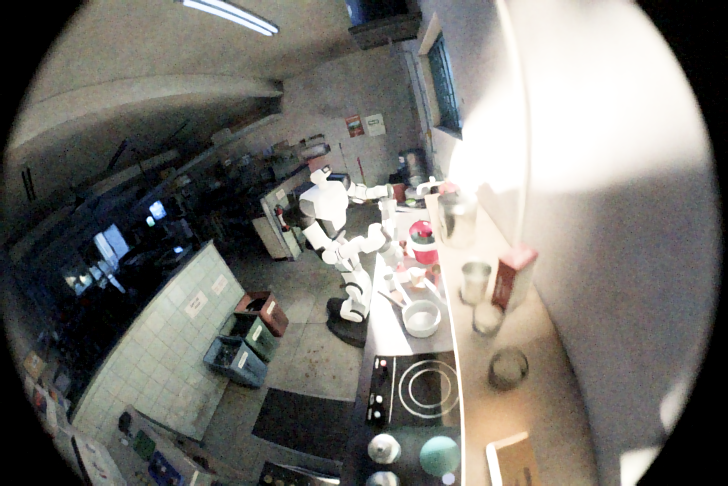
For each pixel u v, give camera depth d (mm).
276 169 4287
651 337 80
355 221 3951
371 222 3745
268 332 1903
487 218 682
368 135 3661
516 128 369
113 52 472
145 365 981
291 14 1230
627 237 133
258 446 1132
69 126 494
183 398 1181
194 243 5409
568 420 165
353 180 4207
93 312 2056
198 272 1682
